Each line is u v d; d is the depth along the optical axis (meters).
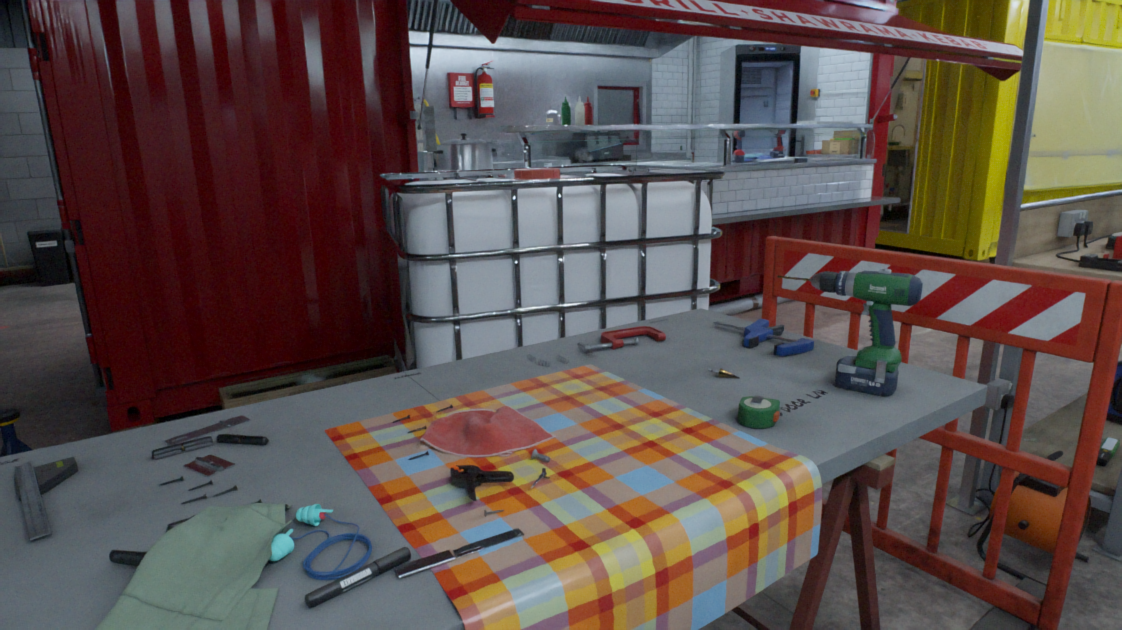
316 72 3.150
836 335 4.381
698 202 2.396
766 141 6.592
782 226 5.298
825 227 5.602
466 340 2.258
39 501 0.987
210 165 2.973
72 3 2.572
